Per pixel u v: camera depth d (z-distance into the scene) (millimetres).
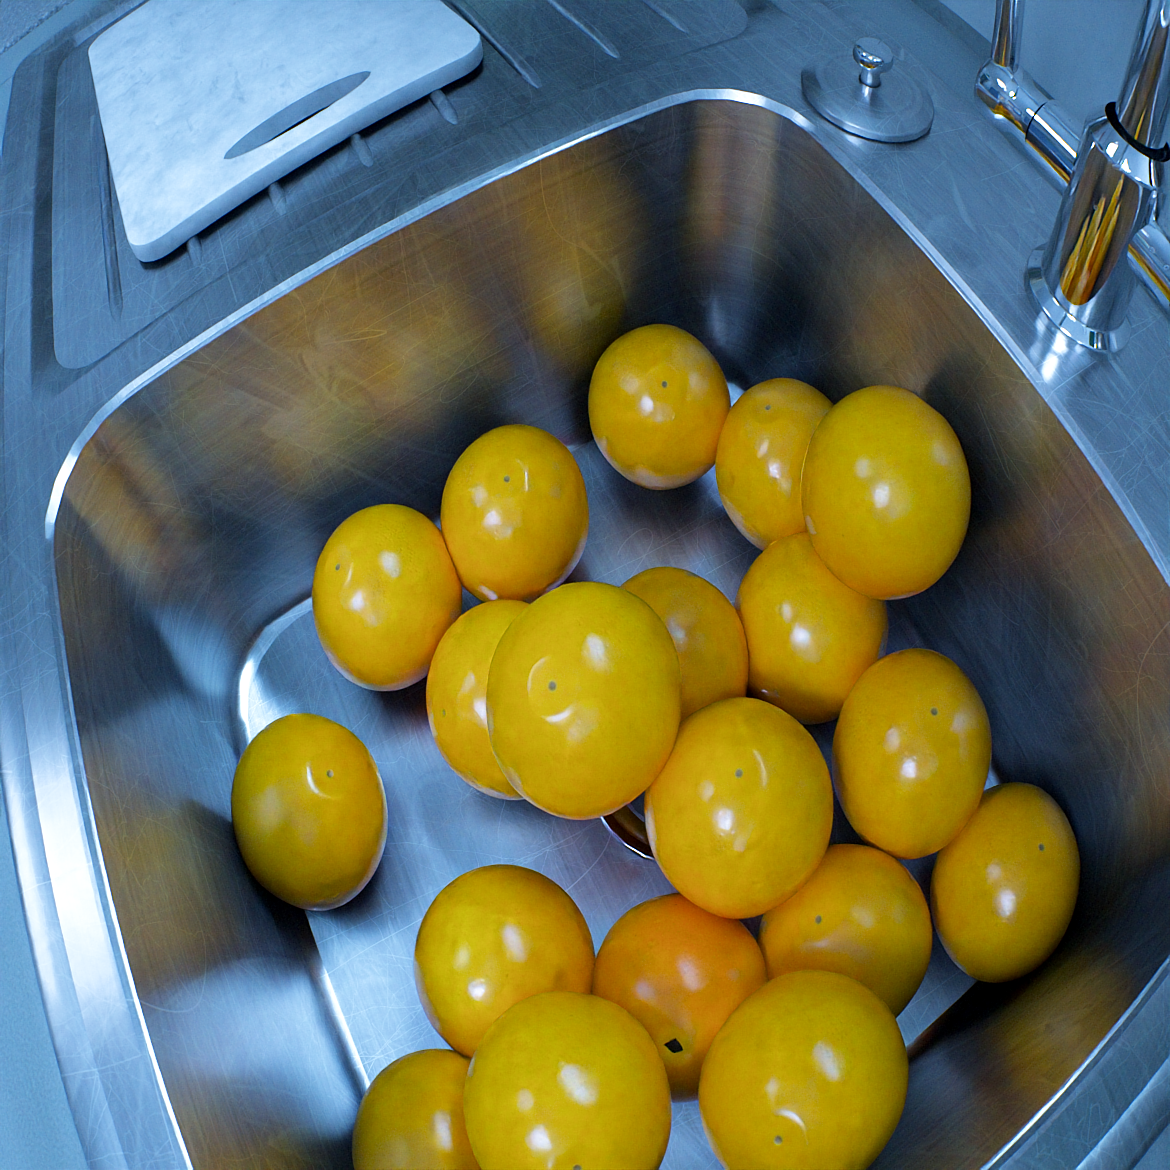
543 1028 253
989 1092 219
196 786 340
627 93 353
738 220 400
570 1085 237
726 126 363
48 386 321
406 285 353
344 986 367
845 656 344
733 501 399
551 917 310
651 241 404
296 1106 280
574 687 279
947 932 309
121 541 338
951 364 314
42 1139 195
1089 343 266
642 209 387
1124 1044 176
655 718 288
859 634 344
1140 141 205
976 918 293
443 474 443
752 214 394
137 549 349
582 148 347
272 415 362
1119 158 211
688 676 339
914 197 311
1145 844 260
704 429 403
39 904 224
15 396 323
